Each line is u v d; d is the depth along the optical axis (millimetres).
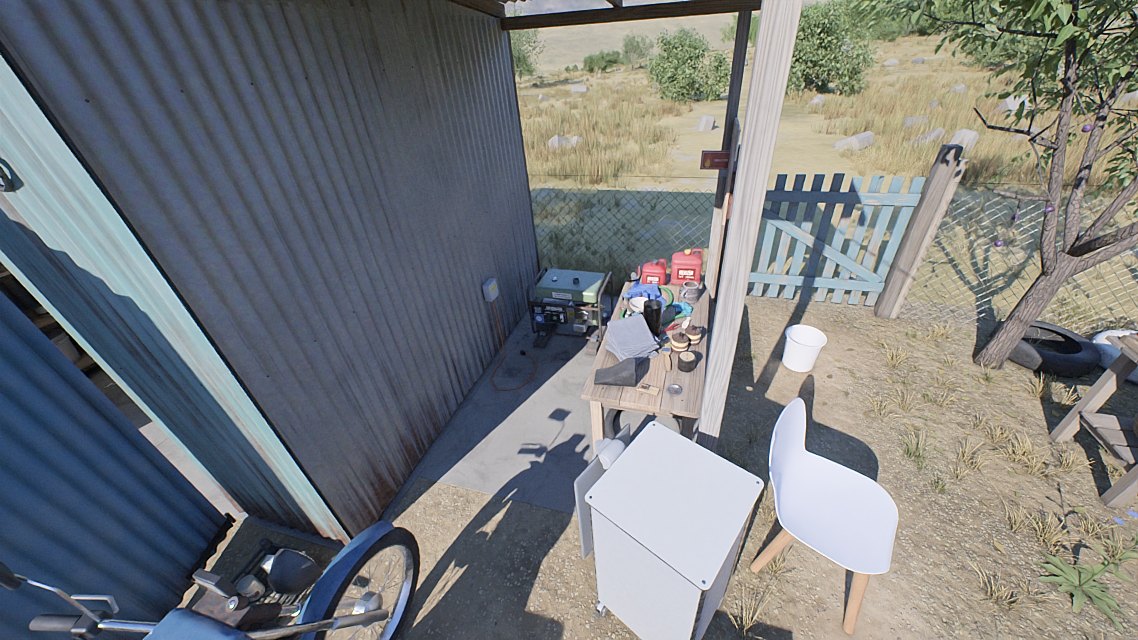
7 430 1404
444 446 2662
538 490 2360
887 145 8048
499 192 3181
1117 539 1972
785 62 942
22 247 1358
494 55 2874
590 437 2657
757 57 951
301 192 1609
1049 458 2351
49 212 1179
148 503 1833
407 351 2320
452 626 1826
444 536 2169
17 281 3401
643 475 1422
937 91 15162
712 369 1487
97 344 1613
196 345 1411
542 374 3195
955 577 1876
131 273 1247
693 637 1343
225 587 1085
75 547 1570
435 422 2657
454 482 2435
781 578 1913
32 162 1083
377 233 2008
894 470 2343
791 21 900
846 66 15048
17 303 3406
